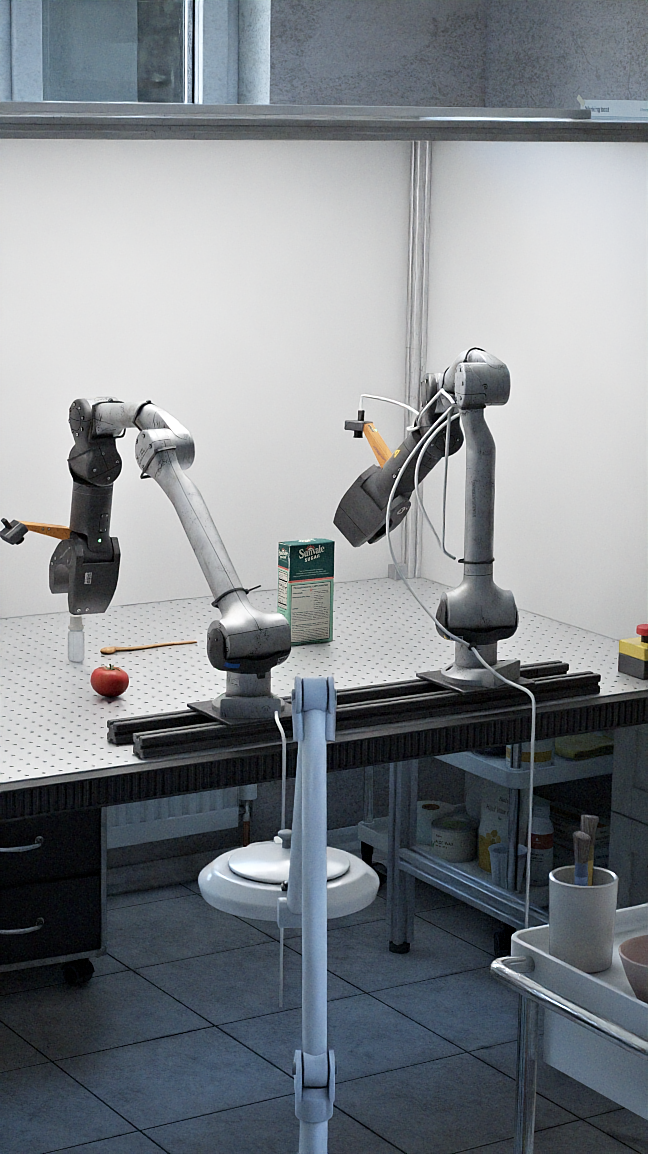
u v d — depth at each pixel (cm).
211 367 434.3
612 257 404.0
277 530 447.9
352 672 386.3
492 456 361.3
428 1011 445.2
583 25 492.6
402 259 451.5
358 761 348.4
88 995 450.2
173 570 437.8
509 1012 445.3
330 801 535.6
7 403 414.5
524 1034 253.6
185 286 428.5
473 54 520.1
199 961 468.9
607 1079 245.1
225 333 434.5
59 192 412.5
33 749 338.1
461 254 441.9
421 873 463.5
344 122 331.2
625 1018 236.4
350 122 331.7
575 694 372.9
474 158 435.6
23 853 440.7
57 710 359.6
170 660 392.4
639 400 401.3
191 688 374.2
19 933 439.1
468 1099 406.3
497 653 401.2
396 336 453.9
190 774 333.8
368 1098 406.1
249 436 441.0
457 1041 431.2
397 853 470.4
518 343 429.2
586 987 241.4
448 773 552.0
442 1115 399.8
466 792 554.8
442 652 401.3
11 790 319.5
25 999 447.7
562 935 247.8
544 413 424.5
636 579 406.4
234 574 349.8
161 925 488.8
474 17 518.5
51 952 447.3
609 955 249.0
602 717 371.1
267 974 462.5
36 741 342.3
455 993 454.3
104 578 384.5
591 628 418.4
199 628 416.2
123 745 340.9
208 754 338.2
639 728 425.3
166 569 437.0
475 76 521.4
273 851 252.7
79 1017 439.5
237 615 344.7
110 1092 406.7
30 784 322.1
